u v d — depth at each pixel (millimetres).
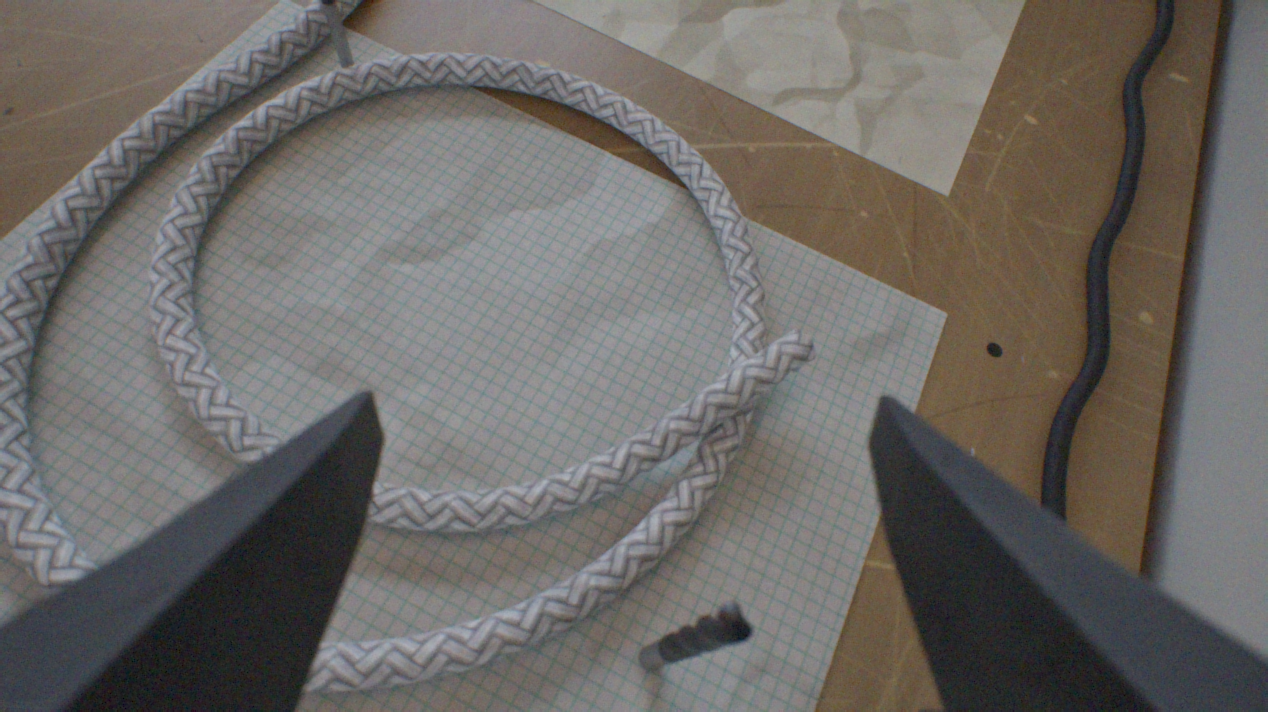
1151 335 274
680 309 252
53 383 214
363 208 254
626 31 309
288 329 231
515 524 206
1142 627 65
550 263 254
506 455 222
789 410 241
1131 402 259
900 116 308
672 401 237
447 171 266
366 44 288
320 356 228
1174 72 344
